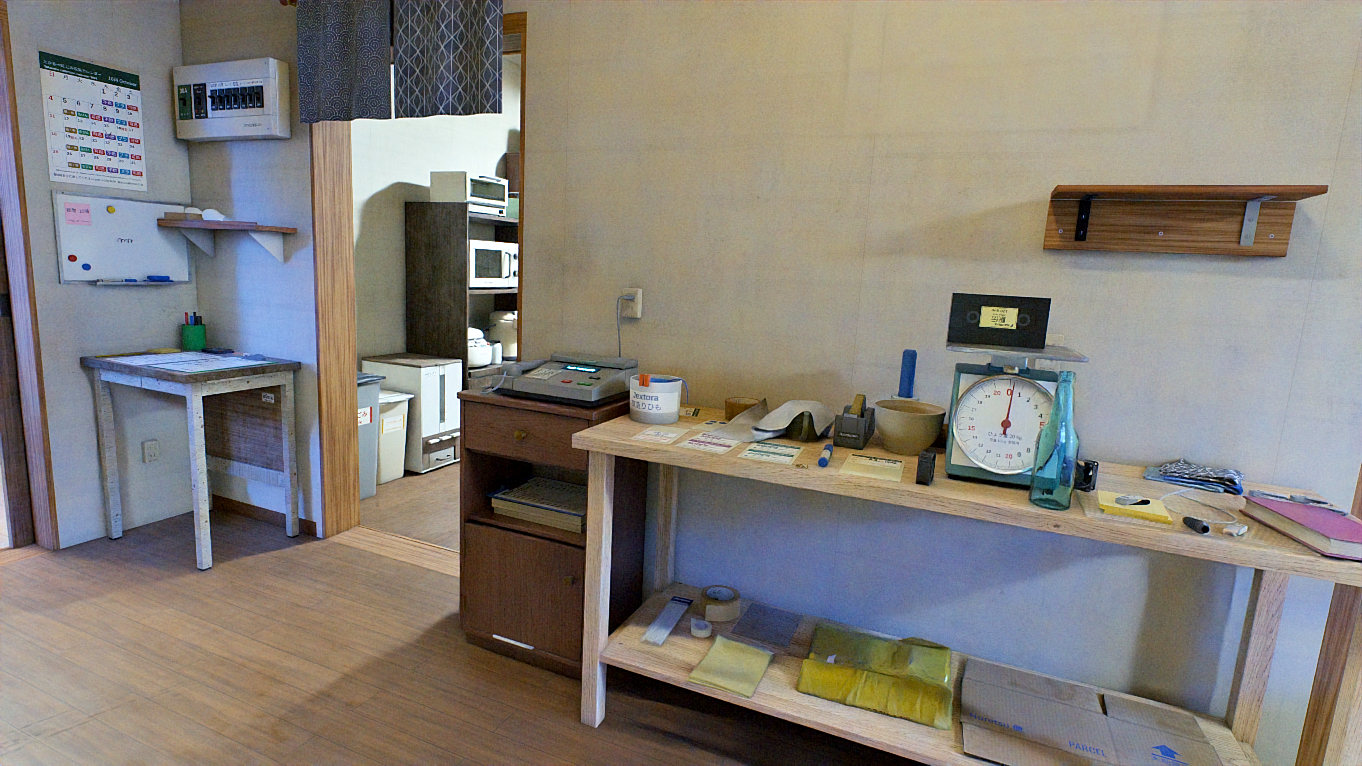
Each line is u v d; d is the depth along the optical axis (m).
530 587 1.917
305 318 2.644
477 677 1.903
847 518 1.883
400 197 3.833
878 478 1.373
